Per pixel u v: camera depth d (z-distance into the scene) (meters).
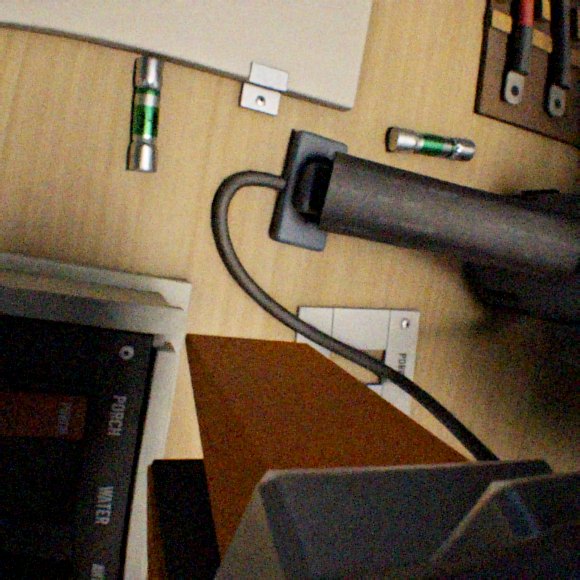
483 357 0.348
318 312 0.301
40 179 0.250
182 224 0.274
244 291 0.289
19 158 0.245
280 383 0.076
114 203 0.262
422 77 0.308
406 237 0.255
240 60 0.262
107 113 0.256
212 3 0.254
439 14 0.307
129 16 0.242
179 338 0.269
